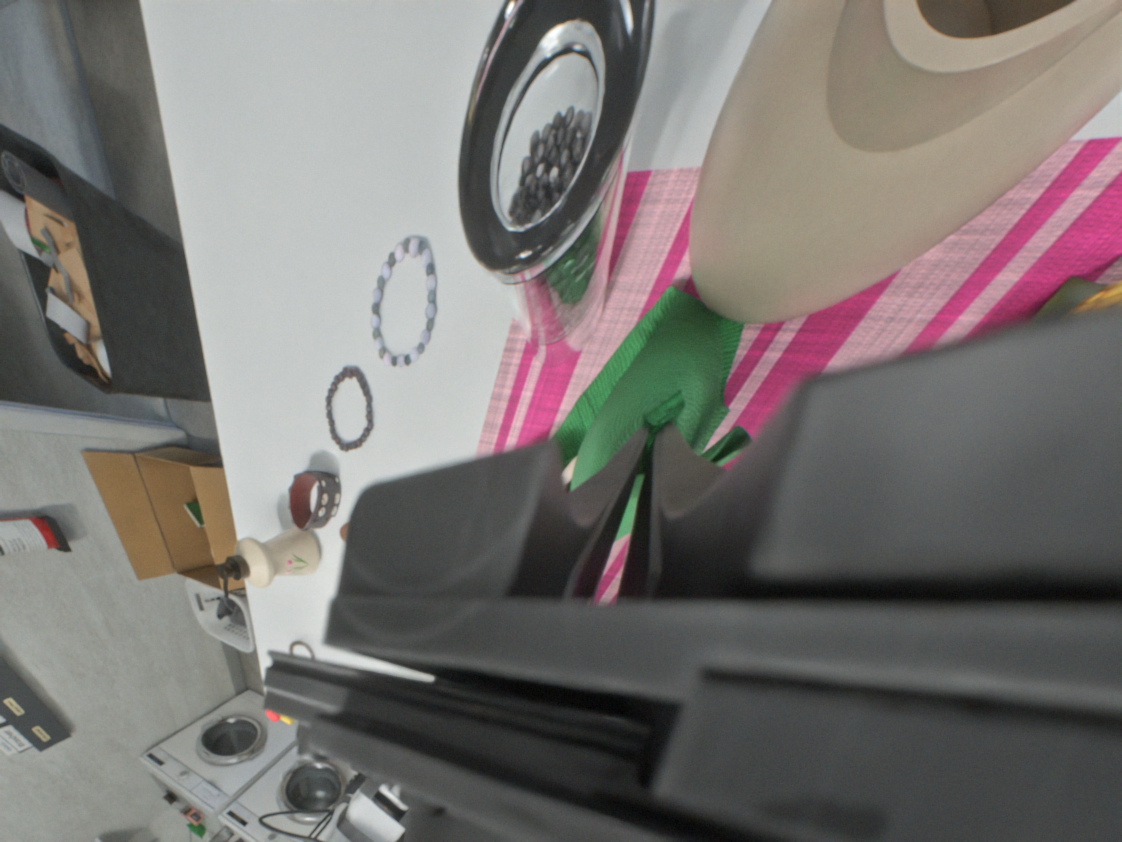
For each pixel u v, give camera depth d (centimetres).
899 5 9.3
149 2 26.6
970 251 17.1
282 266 32.1
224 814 166.6
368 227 27.7
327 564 50.4
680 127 19.0
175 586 167.9
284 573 46.1
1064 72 10.2
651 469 6.7
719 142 14.7
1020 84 10.1
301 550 46.0
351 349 33.1
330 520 45.7
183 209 33.5
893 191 12.5
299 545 45.7
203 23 25.8
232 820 164.7
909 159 11.8
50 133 101.7
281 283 32.9
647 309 23.0
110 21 80.9
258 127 27.6
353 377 34.2
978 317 17.9
